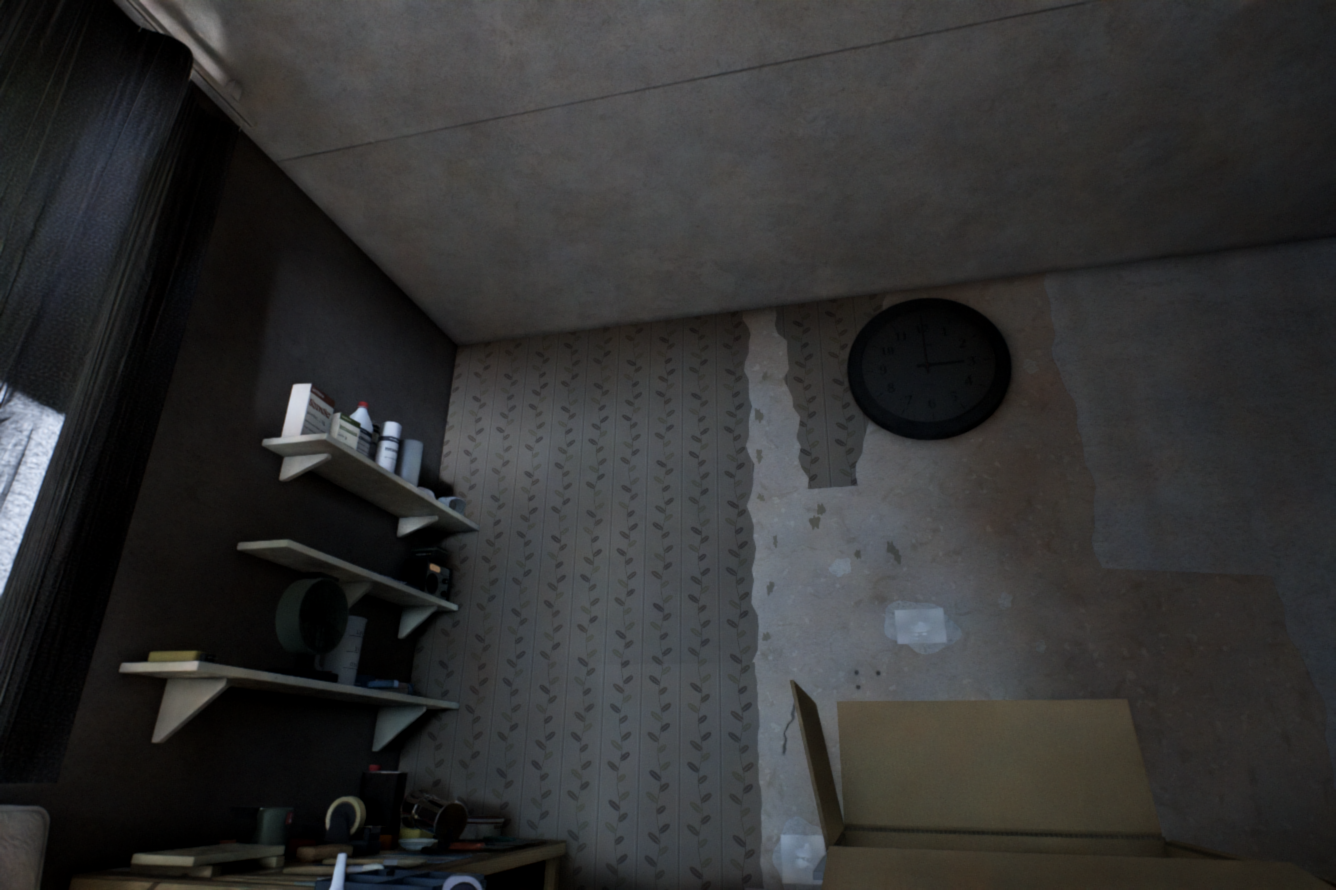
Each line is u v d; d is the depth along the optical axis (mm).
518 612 2758
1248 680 2147
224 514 2013
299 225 2389
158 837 1753
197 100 2041
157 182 1808
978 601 2397
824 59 1949
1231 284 2586
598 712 2551
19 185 1500
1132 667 2227
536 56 1951
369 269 2726
